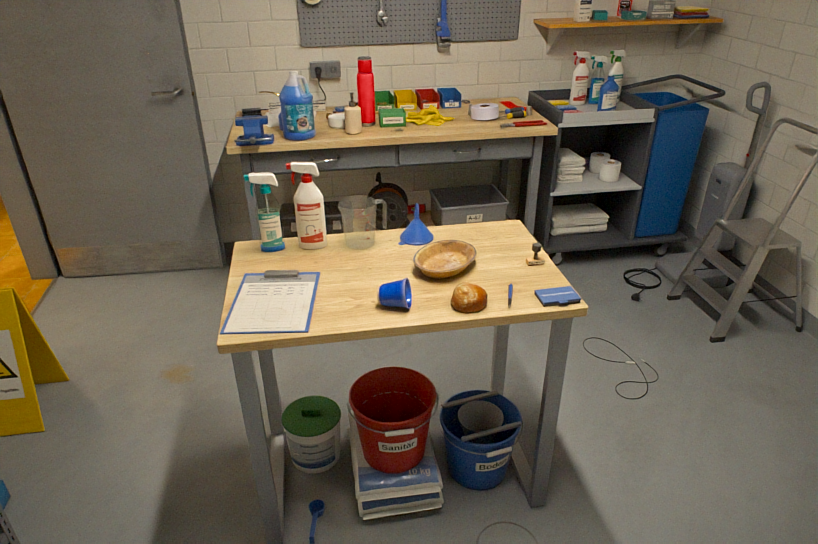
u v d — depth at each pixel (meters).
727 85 3.449
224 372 2.802
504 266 1.891
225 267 3.674
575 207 3.737
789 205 2.696
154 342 3.011
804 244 3.003
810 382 2.707
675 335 3.026
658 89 3.719
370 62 2.924
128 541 2.031
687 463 2.307
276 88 3.344
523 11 3.362
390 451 1.980
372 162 3.007
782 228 3.136
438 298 1.731
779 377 2.739
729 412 2.546
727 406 2.578
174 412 2.572
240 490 2.211
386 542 2.019
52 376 2.716
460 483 2.214
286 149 2.847
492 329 3.084
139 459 2.345
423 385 2.104
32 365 2.646
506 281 1.811
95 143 3.208
